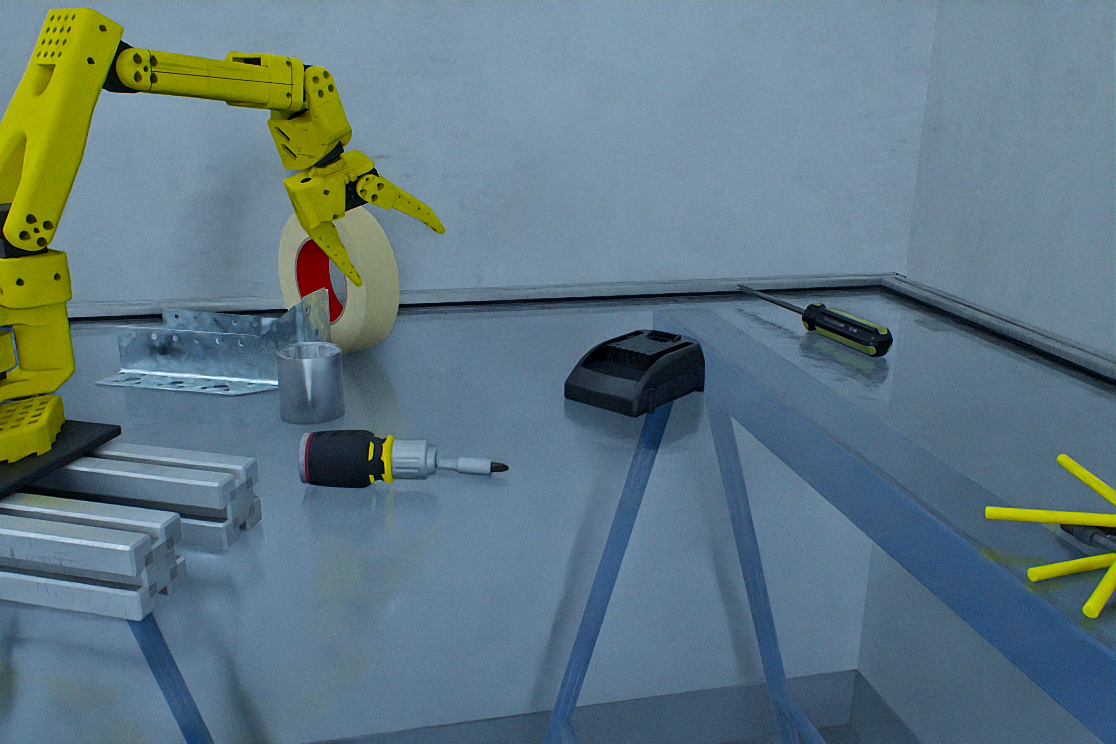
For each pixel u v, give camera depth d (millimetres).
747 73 1260
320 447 605
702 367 814
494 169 1224
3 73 1073
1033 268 1141
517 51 1188
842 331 937
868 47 1286
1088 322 1062
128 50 579
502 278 1268
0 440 530
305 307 801
